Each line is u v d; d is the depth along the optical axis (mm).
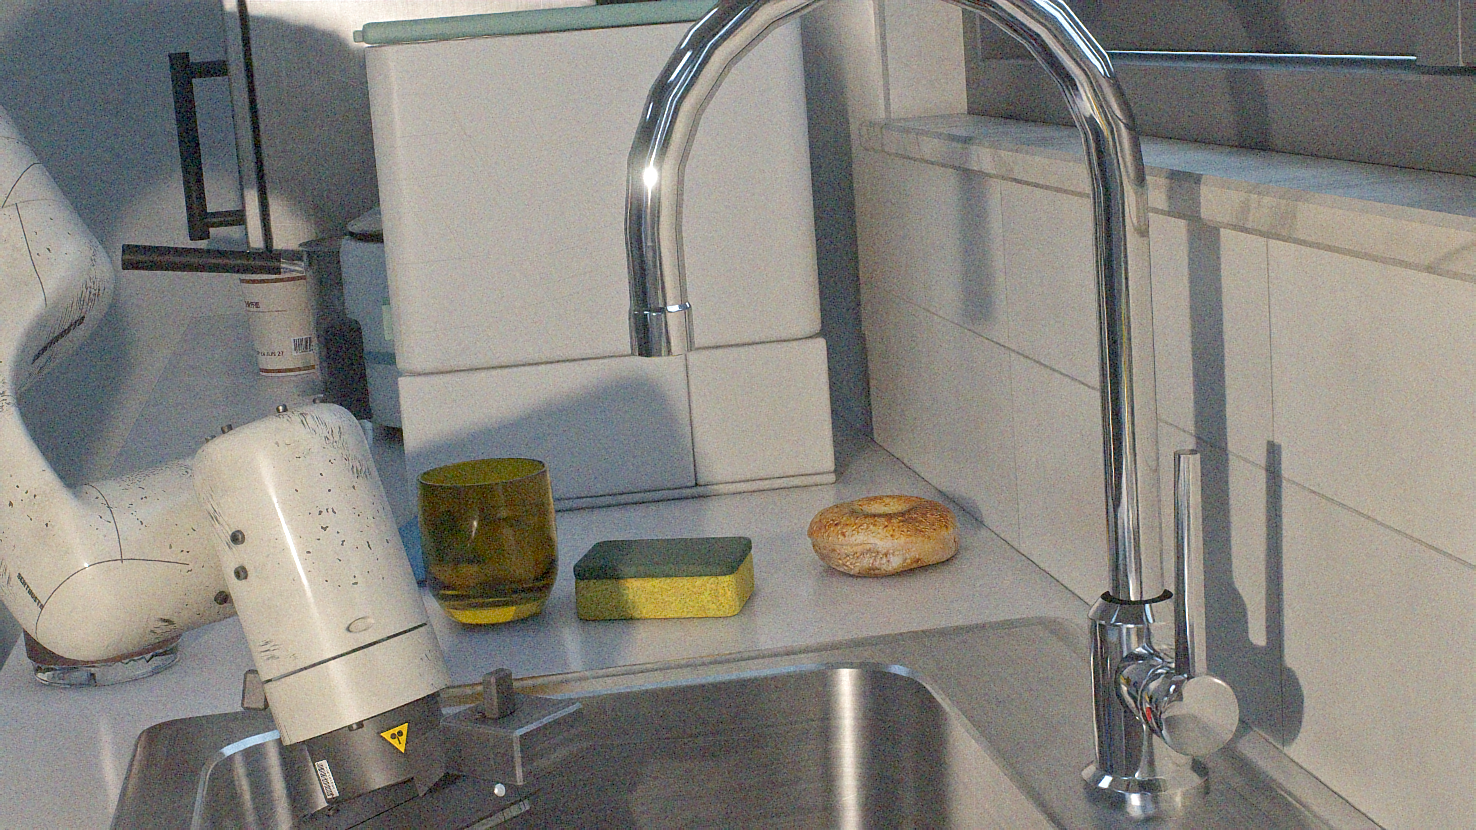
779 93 1569
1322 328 909
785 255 1588
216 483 941
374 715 941
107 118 2870
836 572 1370
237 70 2396
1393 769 885
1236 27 1239
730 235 1581
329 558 935
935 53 1613
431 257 1555
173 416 2139
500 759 897
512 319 1570
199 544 978
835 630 1244
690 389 1596
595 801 1163
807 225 1591
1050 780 977
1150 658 919
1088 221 1189
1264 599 1000
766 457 1610
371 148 2431
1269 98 1086
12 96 2846
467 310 1565
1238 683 1042
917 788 1152
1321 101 1028
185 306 2924
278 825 1131
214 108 2890
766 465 1611
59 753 1128
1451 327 800
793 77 1571
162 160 2889
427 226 1551
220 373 2397
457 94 1540
